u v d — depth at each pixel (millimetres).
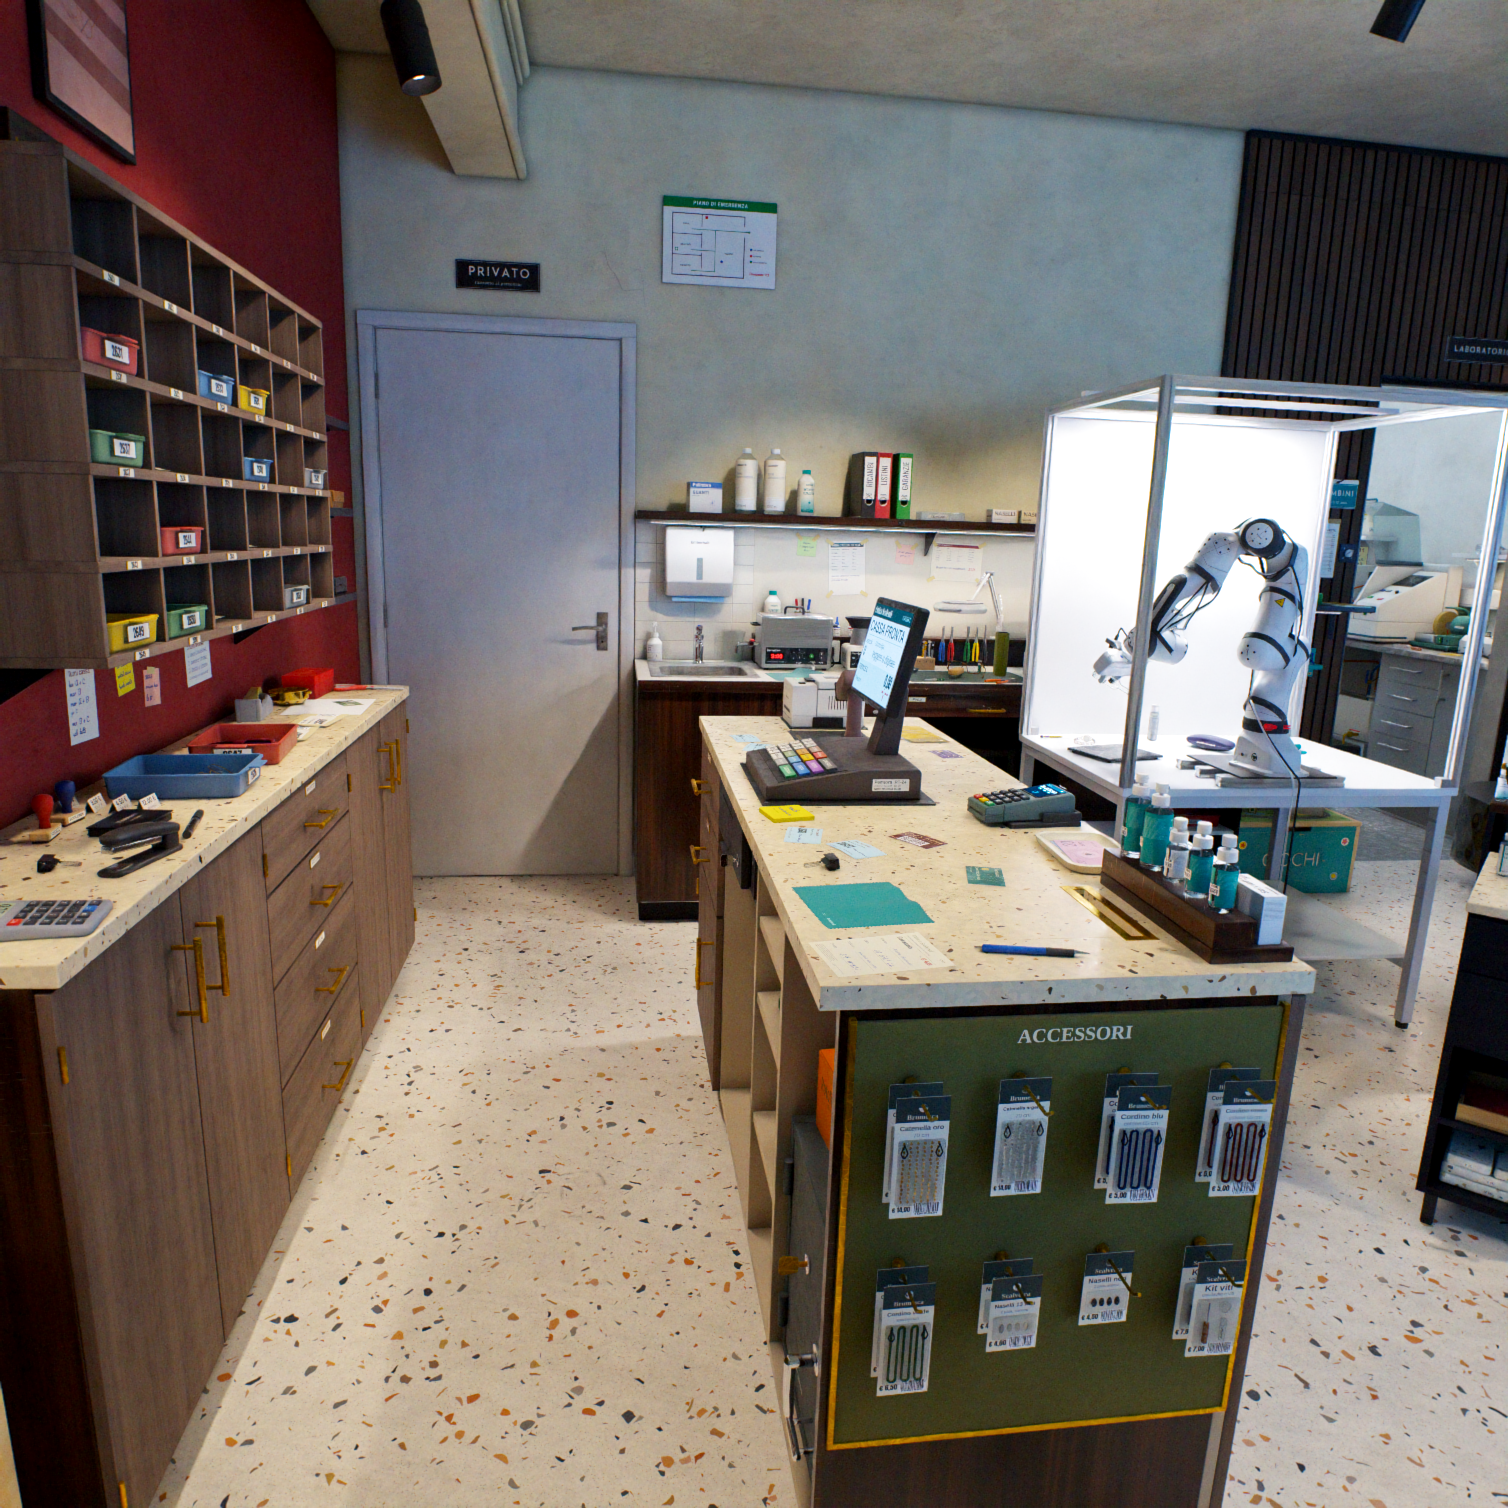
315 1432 1640
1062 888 1519
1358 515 4401
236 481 1993
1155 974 1227
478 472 3936
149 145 2153
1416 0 2572
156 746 2221
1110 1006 1230
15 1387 1259
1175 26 3225
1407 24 2608
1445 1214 2268
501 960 3465
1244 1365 1375
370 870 2735
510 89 3433
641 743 3648
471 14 2510
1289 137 4028
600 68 3677
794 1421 1452
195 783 1840
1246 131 4033
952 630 4137
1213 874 1273
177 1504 1506
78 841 1591
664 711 3634
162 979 1462
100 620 1471
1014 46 3407
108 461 1492
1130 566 3537
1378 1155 2488
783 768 2016
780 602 4123
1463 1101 2219
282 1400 1698
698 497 3889
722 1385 1764
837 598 4204
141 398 1606
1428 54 3323
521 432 3926
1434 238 4193
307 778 2127
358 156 3655
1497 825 3266
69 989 1208
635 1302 1950
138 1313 1376
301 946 2125
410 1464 1591
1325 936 3264
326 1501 1523
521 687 4128
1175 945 1318
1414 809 5540
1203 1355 1283
